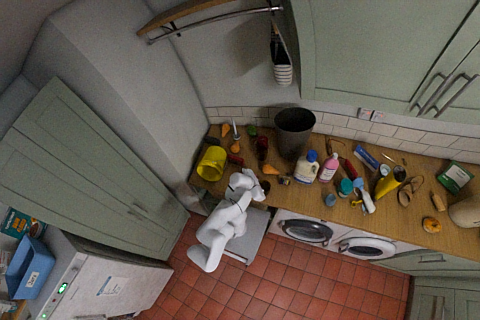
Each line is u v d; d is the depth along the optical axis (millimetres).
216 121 1269
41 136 699
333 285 493
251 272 1158
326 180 522
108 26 595
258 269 1129
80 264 801
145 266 1217
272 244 1159
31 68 832
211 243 595
